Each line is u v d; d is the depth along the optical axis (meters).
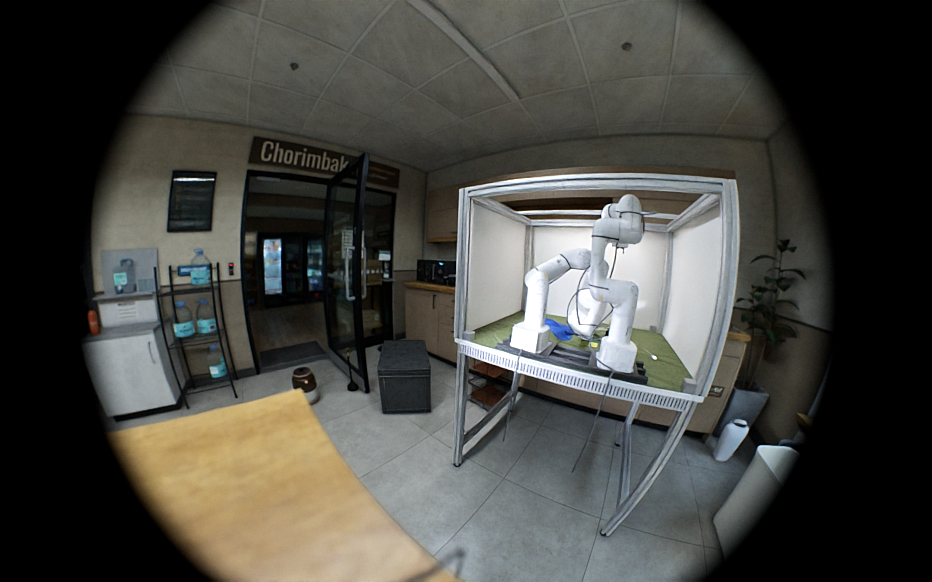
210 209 1.126
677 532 0.352
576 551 0.465
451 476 0.990
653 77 0.683
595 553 0.429
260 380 1.557
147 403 0.538
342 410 1.470
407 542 0.121
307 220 4.681
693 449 0.772
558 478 0.915
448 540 0.593
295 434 0.231
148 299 0.704
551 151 1.960
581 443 1.168
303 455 0.199
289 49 0.625
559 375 0.643
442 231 2.729
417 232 3.216
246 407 0.245
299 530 0.103
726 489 0.391
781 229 0.558
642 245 1.000
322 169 1.940
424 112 1.602
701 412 0.828
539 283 0.747
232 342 1.427
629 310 0.554
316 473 0.179
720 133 0.784
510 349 0.803
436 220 2.780
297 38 0.571
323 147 1.894
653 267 0.969
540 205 2.138
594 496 0.734
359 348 1.694
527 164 2.163
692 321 0.550
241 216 1.394
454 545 0.569
